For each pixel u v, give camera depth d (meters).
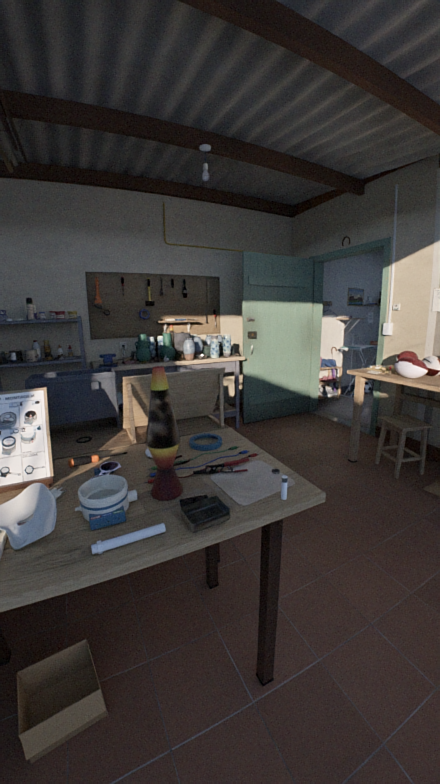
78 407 1.235
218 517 0.681
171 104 1.750
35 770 0.699
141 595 1.317
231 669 0.998
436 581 1.324
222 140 2.136
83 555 0.585
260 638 0.914
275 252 3.929
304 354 3.827
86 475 0.913
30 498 0.666
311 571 1.442
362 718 0.824
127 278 3.146
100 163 2.584
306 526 1.783
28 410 0.896
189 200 3.286
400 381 2.048
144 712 0.858
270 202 3.667
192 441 1.130
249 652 1.059
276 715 0.849
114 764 0.723
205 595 1.320
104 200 2.898
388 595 1.274
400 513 1.860
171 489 0.786
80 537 0.638
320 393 4.626
